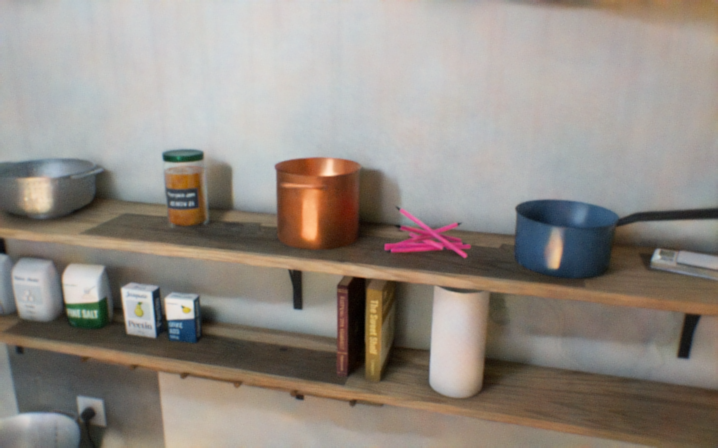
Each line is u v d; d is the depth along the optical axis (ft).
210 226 4.277
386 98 4.143
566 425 3.754
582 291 3.287
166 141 4.667
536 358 4.415
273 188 4.553
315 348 4.612
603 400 3.998
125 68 4.576
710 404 3.970
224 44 4.324
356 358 4.458
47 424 5.318
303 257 3.707
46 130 4.916
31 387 5.805
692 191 3.824
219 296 4.958
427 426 4.815
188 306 4.577
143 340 4.698
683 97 3.684
